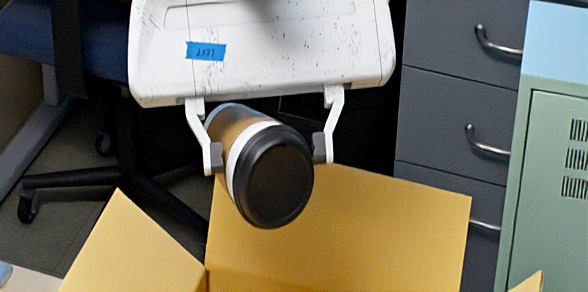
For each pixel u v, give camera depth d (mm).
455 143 2434
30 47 2588
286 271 1122
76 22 2444
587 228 1942
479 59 2342
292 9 955
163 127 3250
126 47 2547
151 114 3290
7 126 3160
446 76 2379
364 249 1105
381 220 1099
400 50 2883
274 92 976
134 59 942
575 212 1934
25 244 2886
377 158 2710
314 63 949
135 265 1089
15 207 2983
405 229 1095
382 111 2650
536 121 1881
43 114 3192
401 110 2439
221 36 948
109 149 3135
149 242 1113
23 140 3106
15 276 1392
